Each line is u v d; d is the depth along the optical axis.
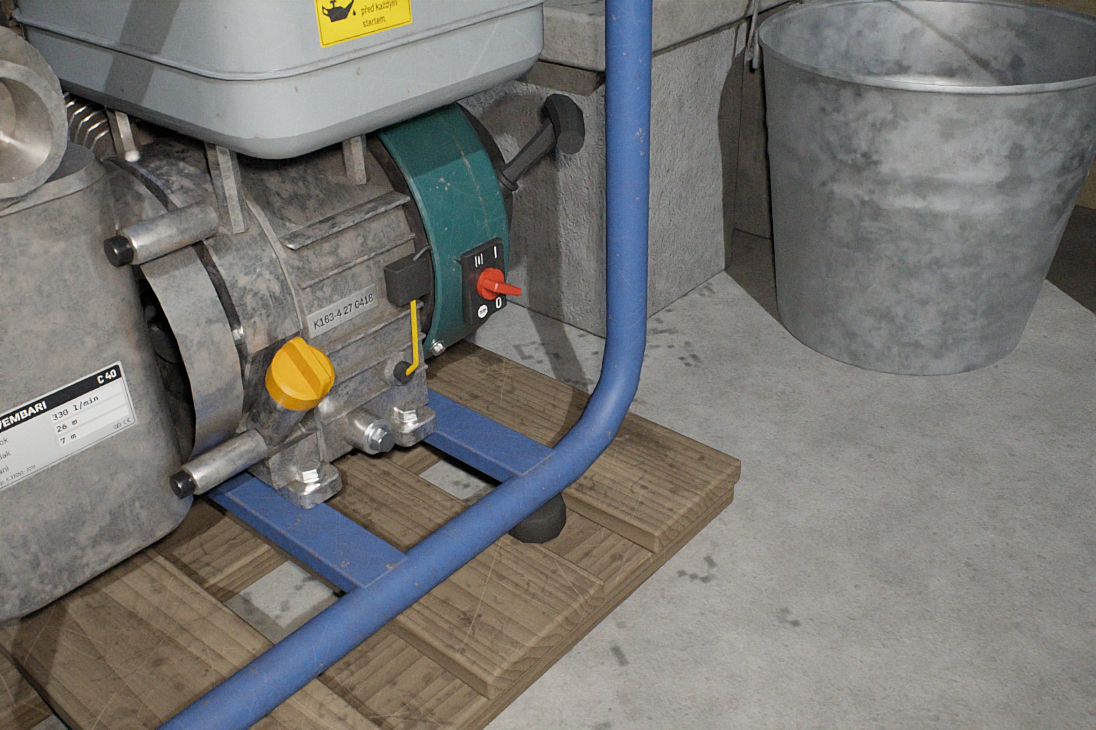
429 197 0.585
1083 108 0.709
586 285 0.886
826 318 0.845
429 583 0.552
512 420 0.733
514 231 0.918
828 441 0.766
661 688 0.576
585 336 0.909
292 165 0.559
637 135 0.566
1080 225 1.069
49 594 0.494
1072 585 0.633
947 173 0.725
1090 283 0.961
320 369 0.526
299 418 0.563
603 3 0.766
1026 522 0.683
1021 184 0.732
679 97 0.850
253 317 0.529
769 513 0.699
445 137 0.601
